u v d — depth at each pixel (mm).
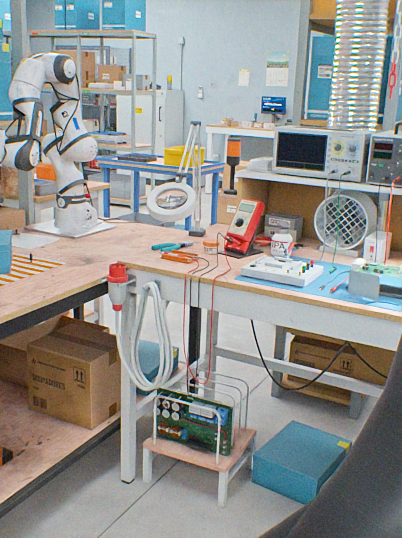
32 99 2322
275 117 8386
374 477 497
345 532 493
